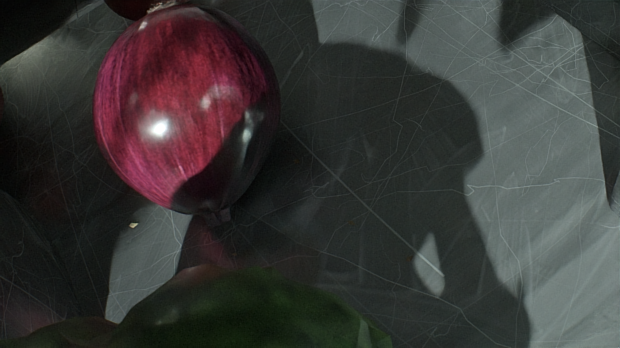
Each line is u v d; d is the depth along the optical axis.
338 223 0.194
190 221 0.202
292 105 0.239
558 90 0.221
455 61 0.242
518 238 0.179
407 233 0.188
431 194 0.198
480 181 0.198
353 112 0.231
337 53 0.257
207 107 0.168
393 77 0.241
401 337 0.160
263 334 0.073
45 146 0.241
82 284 0.184
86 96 0.263
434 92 0.232
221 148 0.171
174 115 0.164
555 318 0.156
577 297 0.160
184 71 0.169
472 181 0.199
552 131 0.208
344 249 0.186
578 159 0.197
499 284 0.168
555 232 0.178
